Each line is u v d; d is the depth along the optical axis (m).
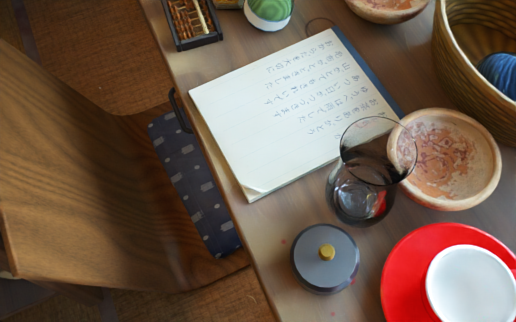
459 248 0.493
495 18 0.668
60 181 0.654
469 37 0.675
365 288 0.537
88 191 0.714
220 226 0.893
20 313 0.871
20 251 0.500
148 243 0.815
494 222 0.567
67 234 0.599
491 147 0.557
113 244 0.697
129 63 1.103
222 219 0.899
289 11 0.665
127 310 0.870
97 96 1.067
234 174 0.590
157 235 0.869
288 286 0.539
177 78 0.662
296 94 0.637
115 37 1.136
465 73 0.557
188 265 0.879
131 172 0.921
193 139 0.972
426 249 0.542
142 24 1.152
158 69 1.095
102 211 0.721
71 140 0.755
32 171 0.603
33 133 0.657
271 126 0.617
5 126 0.602
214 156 0.610
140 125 1.016
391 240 0.559
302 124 0.617
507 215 0.570
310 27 0.696
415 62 0.666
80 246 0.612
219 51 0.680
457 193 0.563
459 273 0.525
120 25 1.151
